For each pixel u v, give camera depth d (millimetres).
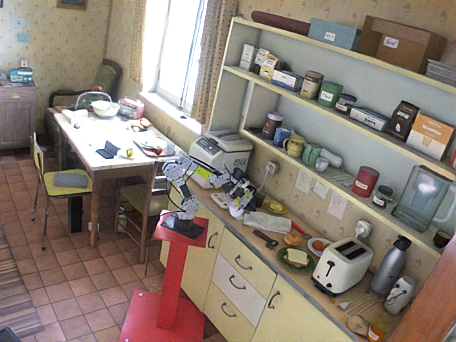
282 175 2278
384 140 1462
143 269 2770
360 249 1698
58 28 3768
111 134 3004
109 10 4005
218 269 2148
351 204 1913
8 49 3558
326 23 1656
